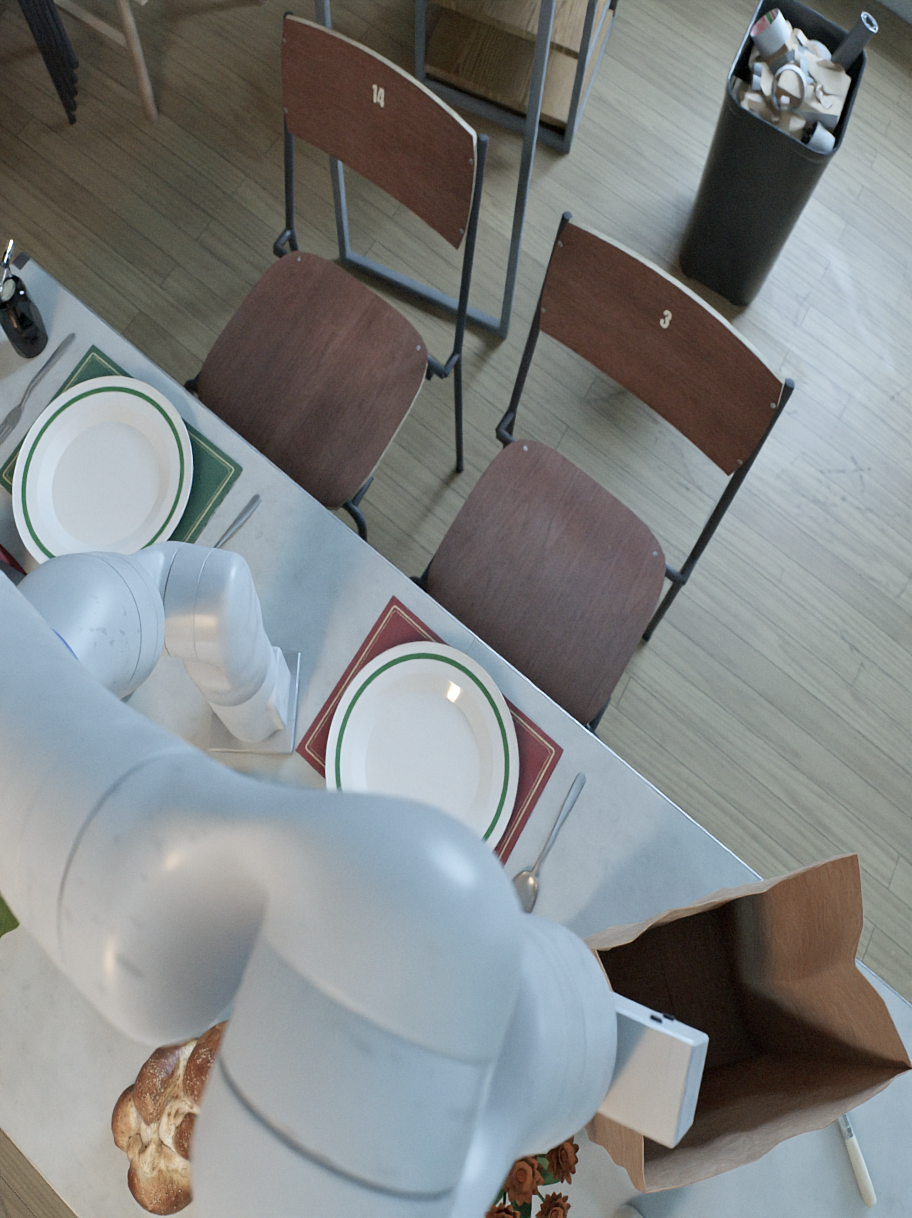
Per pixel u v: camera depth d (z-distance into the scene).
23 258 1.261
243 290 2.146
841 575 1.996
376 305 1.616
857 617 1.967
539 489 1.519
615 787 1.069
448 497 2.004
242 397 1.542
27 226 2.177
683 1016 0.989
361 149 1.435
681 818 1.062
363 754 1.051
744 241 2.025
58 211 2.195
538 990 0.266
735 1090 0.838
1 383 1.195
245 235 2.197
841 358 2.181
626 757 1.839
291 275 1.626
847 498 2.059
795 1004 0.838
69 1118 0.923
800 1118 0.667
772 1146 0.635
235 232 2.198
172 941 0.228
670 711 1.876
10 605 0.334
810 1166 0.948
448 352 2.124
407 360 1.584
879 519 2.047
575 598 1.460
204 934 0.235
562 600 1.458
